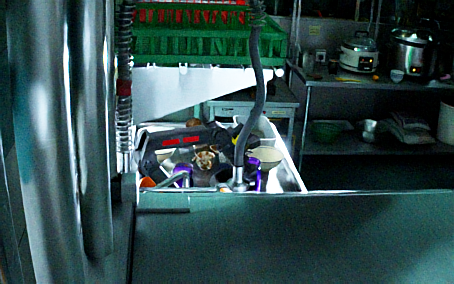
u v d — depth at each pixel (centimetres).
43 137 35.8
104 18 59.3
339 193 97.0
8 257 22.8
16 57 33.4
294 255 78.2
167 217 86.2
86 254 71.7
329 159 458.7
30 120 35.1
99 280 66.7
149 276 71.5
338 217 89.0
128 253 73.0
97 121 63.3
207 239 81.0
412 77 419.4
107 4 73.1
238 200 92.8
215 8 190.1
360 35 425.2
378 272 74.7
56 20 33.3
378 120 496.9
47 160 36.6
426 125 440.9
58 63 34.6
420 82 419.3
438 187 418.8
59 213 38.7
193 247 78.8
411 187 416.7
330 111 487.3
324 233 84.2
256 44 102.1
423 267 76.0
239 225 85.3
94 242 70.1
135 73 151.4
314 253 78.9
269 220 87.2
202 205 90.5
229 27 193.7
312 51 460.8
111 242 71.9
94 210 68.0
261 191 217.1
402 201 95.2
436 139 465.2
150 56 146.1
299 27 450.3
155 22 190.0
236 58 149.2
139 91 153.9
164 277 71.6
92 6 57.2
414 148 441.9
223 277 72.4
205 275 72.6
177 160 239.6
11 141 48.8
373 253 79.3
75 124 63.7
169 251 77.4
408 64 416.9
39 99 34.6
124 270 69.1
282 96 414.5
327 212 90.4
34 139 35.7
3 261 22.6
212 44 146.9
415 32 418.5
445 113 447.7
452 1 457.5
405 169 448.1
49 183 37.3
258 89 102.1
